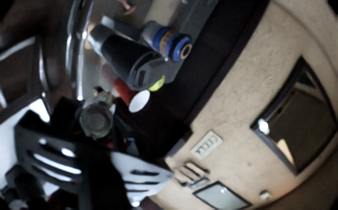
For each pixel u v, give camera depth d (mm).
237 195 776
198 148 850
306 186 333
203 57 640
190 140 875
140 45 205
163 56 485
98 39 211
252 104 578
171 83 802
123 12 206
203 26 571
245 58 525
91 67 247
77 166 56
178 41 324
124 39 223
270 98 509
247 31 450
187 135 773
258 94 544
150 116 998
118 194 57
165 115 913
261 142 597
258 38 445
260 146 606
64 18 297
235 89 609
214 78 636
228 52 555
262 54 465
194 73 700
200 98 717
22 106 101
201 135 814
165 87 836
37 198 104
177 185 1088
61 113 68
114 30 228
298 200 318
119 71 209
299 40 291
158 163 117
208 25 555
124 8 199
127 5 185
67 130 63
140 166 84
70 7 241
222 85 642
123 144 150
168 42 340
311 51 257
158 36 351
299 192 371
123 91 337
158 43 363
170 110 875
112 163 69
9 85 238
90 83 276
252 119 600
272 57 437
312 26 156
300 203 271
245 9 408
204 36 589
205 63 646
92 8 143
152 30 326
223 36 539
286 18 288
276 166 556
